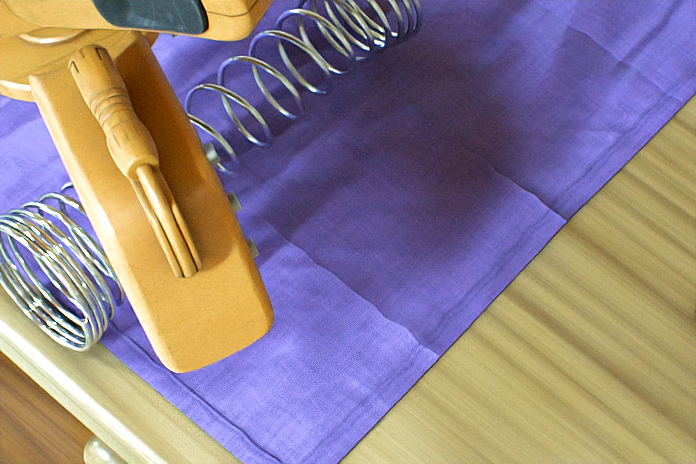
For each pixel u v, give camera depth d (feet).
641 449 1.808
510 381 1.844
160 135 1.427
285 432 1.792
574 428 1.817
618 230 1.960
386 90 2.048
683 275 1.931
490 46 2.094
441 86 2.054
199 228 1.422
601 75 2.078
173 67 2.049
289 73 2.053
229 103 2.024
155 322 1.468
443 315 1.881
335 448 1.786
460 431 1.808
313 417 1.804
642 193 1.990
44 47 1.547
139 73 1.473
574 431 1.815
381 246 1.926
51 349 1.834
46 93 1.477
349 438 1.793
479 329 1.878
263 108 2.023
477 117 2.031
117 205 1.399
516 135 2.021
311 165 1.981
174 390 1.812
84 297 1.714
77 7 1.356
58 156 1.969
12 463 4.046
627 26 2.124
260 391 1.817
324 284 1.894
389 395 1.823
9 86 1.529
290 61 2.021
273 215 1.940
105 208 1.398
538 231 1.947
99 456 1.971
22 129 1.987
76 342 1.812
